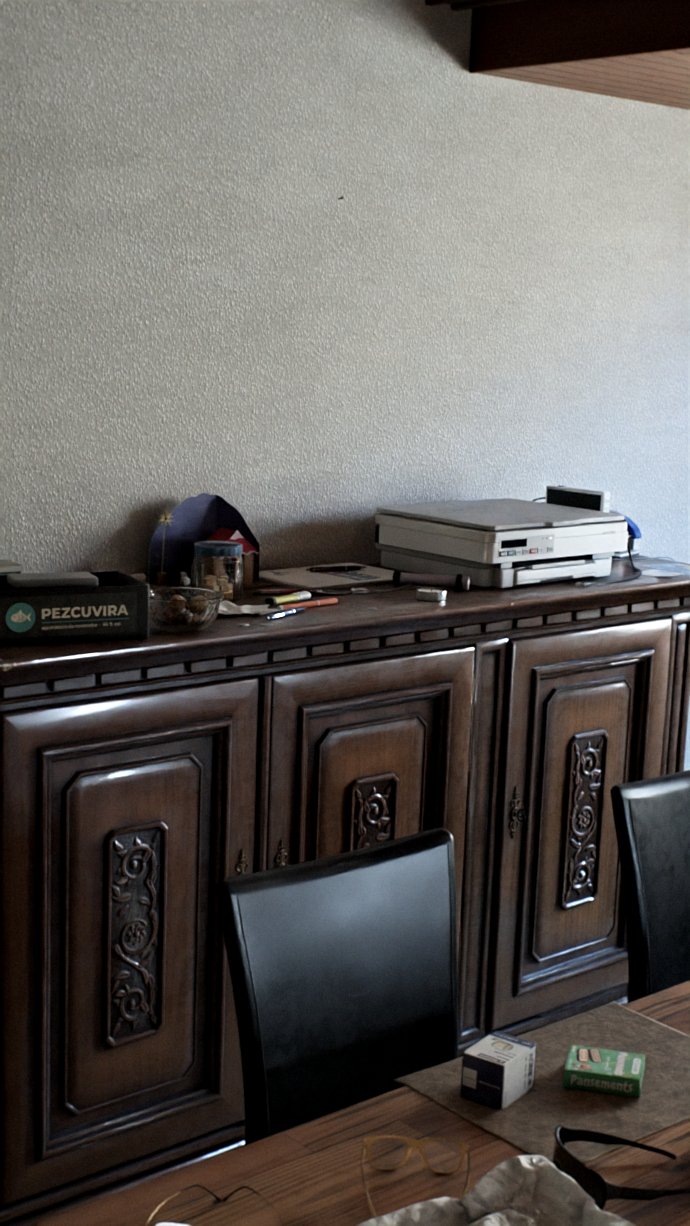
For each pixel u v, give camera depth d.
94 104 3.053
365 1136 2.035
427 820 3.304
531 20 3.493
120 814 2.800
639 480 4.251
